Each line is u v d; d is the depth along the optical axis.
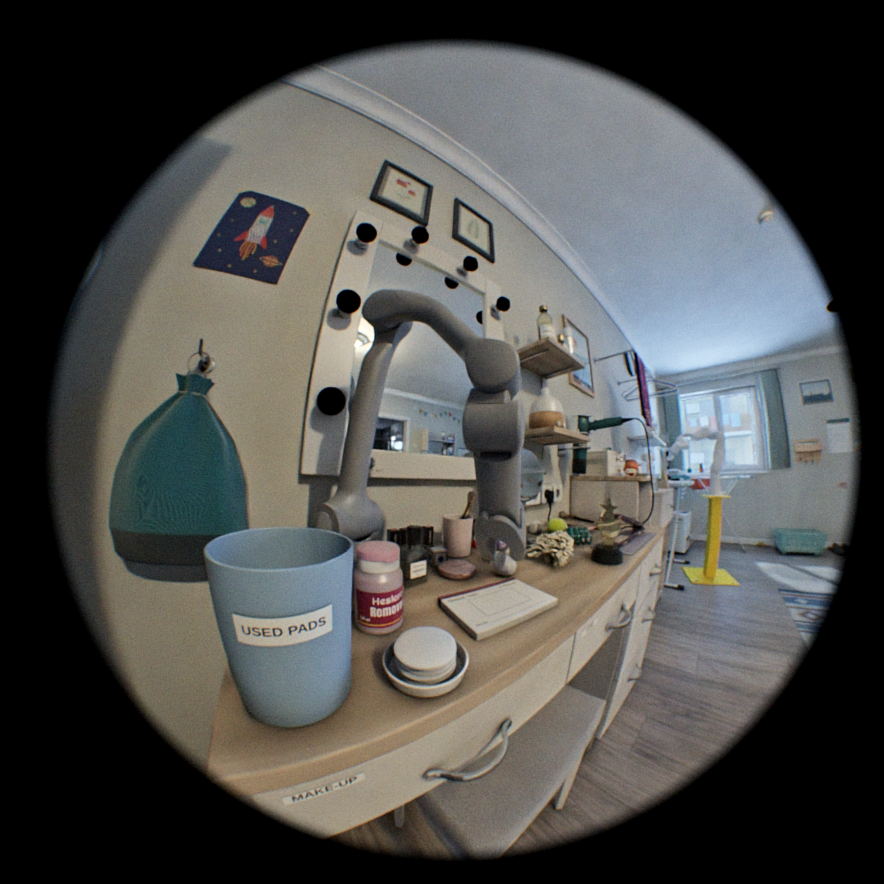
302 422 0.490
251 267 0.408
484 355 0.278
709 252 1.023
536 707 0.226
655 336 2.213
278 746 0.086
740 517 2.176
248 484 0.378
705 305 1.527
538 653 0.220
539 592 0.341
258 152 0.361
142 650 0.223
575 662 0.285
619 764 0.378
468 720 0.162
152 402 0.299
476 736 0.166
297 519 0.470
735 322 1.575
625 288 1.640
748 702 0.379
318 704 0.116
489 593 0.344
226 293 0.381
